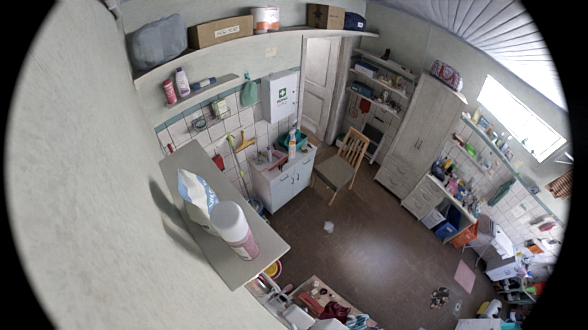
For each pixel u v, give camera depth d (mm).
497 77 760
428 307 1404
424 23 1209
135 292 56
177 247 212
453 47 1095
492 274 1175
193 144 575
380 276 1921
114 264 55
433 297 1476
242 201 448
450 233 1919
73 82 55
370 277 1930
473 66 995
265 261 355
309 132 3702
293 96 1754
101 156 102
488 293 1076
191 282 162
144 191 212
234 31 827
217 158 1621
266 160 2078
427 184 2018
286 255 2175
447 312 1210
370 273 1968
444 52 1253
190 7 669
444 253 1956
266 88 1521
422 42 1429
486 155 1291
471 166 1634
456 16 438
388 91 2325
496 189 1263
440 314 1237
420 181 2138
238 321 176
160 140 1140
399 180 2497
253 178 2281
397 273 1911
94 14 84
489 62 764
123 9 353
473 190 1684
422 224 2378
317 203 2684
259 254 364
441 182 1859
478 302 1064
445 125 1517
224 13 866
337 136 3560
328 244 2276
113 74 208
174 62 686
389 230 2367
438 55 1356
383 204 2663
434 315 1267
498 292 962
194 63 995
